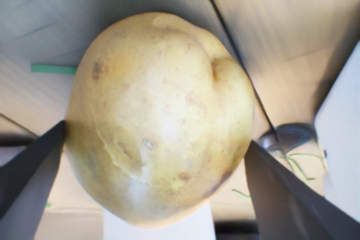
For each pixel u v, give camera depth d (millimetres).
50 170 147
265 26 186
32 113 225
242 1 171
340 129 205
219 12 177
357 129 188
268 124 269
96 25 174
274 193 154
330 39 199
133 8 168
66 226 399
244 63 208
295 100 244
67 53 187
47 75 199
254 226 475
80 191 327
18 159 132
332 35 196
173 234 250
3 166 127
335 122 210
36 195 135
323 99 247
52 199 335
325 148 237
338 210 137
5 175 122
